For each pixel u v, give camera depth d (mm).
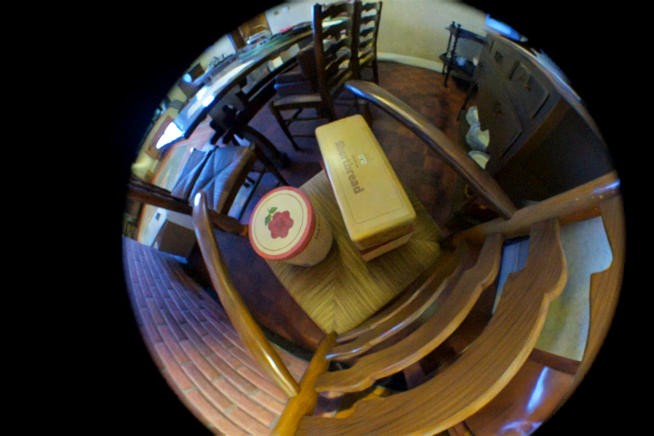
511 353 78
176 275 627
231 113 590
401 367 165
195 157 618
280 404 322
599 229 218
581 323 214
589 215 72
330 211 487
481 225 280
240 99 464
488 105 489
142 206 1303
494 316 126
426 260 444
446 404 78
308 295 430
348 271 448
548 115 159
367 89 302
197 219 246
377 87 304
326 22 579
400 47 1192
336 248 472
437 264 402
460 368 105
